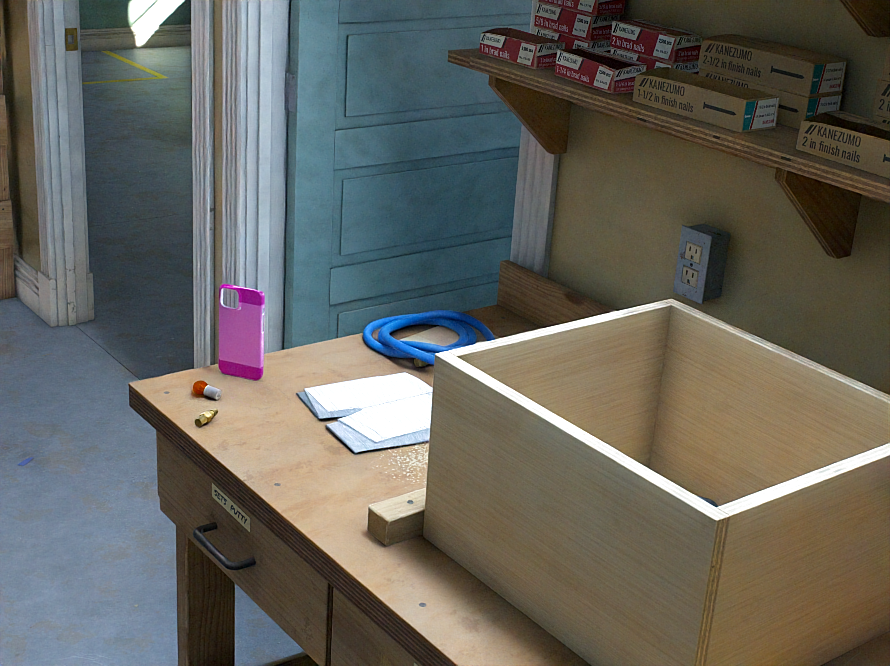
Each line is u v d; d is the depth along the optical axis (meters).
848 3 1.659
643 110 1.832
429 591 1.565
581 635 1.456
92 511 3.384
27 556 3.173
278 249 3.361
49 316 4.455
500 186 3.683
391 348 2.194
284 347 3.465
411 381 2.085
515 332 2.334
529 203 2.381
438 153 3.509
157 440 2.065
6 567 3.124
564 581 1.463
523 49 2.062
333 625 1.667
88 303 4.516
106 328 4.486
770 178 1.956
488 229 3.710
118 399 3.990
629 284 2.235
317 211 3.338
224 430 1.913
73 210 4.362
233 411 1.972
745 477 1.742
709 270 2.035
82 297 4.488
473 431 1.549
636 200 2.186
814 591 1.415
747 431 1.724
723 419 1.754
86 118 7.113
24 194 4.515
